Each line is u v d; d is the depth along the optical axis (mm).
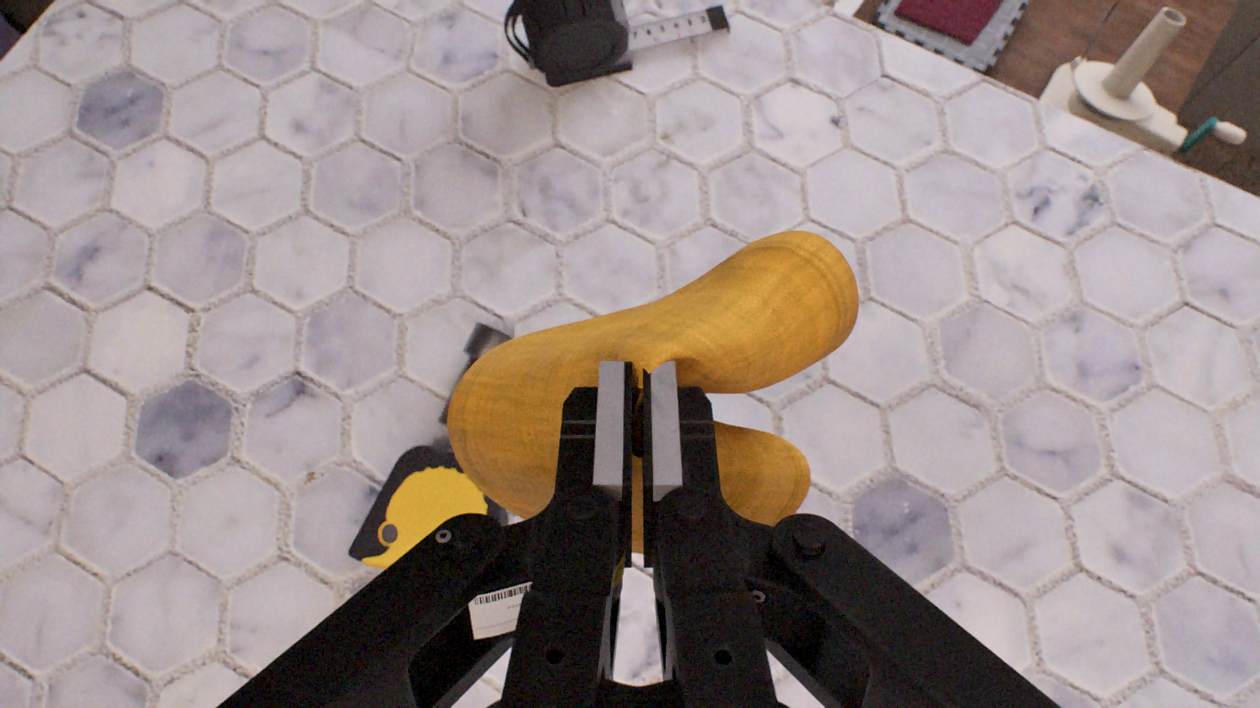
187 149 611
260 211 596
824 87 622
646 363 178
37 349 568
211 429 551
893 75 625
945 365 560
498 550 139
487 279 580
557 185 601
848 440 546
